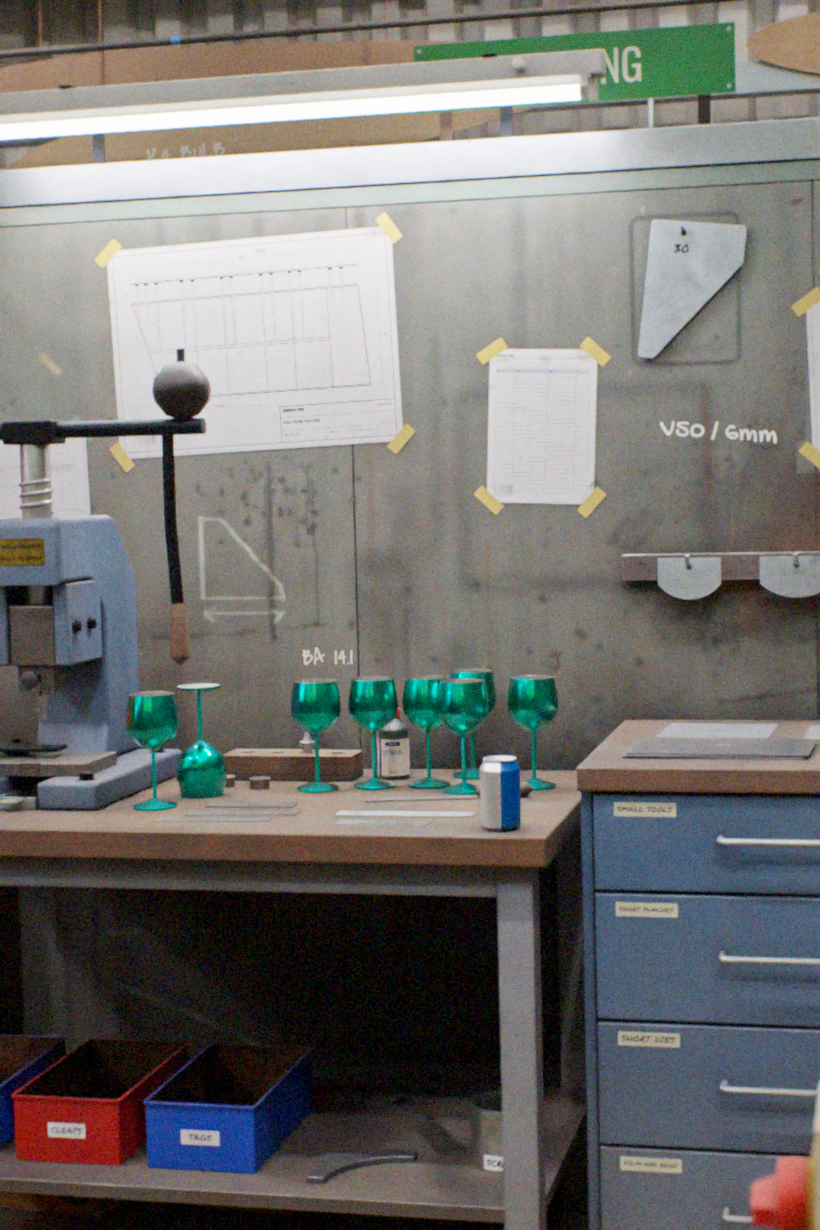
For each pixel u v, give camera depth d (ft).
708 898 10.631
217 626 13.319
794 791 10.447
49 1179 11.430
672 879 10.667
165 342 13.254
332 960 13.306
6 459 13.572
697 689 12.622
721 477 12.492
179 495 13.313
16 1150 11.766
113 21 23.634
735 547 12.499
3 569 11.957
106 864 11.219
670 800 10.639
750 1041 10.635
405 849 10.644
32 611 12.044
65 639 11.987
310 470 13.095
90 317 13.364
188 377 11.726
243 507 13.218
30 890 13.768
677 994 10.706
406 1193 11.063
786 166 12.265
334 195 12.924
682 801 10.625
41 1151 11.728
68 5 23.747
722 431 12.470
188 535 13.319
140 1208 12.986
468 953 13.089
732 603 12.533
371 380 12.954
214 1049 12.694
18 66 23.163
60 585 11.970
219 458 13.231
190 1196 11.214
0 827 11.197
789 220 12.284
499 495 12.818
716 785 10.538
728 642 12.557
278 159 12.974
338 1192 11.105
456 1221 12.396
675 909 10.674
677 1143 10.766
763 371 12.386
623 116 22.357
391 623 13.045
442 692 11.950
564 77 12.042
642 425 12.580
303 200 12.973
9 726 13.714
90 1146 11.654
